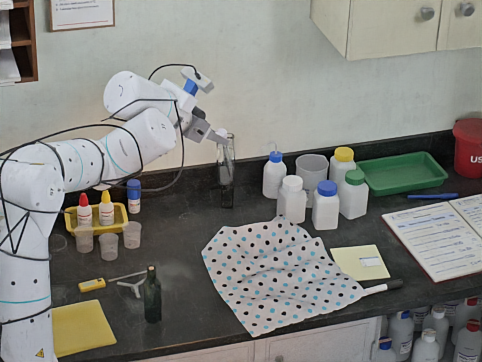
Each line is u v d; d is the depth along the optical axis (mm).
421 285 2391
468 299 2734
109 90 2123
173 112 2174
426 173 2849
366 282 2398
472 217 2640
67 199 2618
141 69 2547
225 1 2539
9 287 1693
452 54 2826
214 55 2594
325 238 2558
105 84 2533
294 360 2322
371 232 2587
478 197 2729
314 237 2561
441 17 2422
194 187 2723
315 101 2749
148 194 2688
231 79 2639
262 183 2784
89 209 2529
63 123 2543
